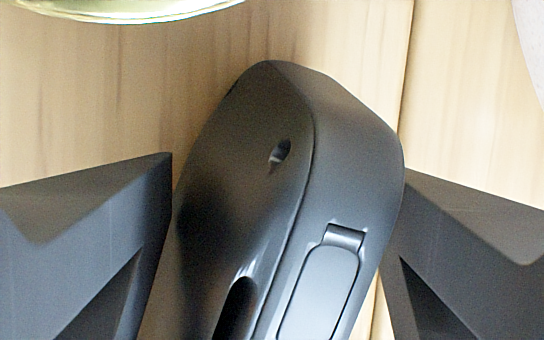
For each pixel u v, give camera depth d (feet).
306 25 0.465
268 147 0.354
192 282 0.372
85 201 0.311
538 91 0.456
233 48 0.460
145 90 0.457
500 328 0.267
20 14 0.433
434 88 0.491
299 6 0.461
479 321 0.285
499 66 0.495
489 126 0.506
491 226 0.301
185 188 0.433
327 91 0.379
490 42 0.490
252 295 0.344
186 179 0.436
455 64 0.489
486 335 0.278
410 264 0.365
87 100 0.453
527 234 0.292
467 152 0.508
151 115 0.462
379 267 0.417
